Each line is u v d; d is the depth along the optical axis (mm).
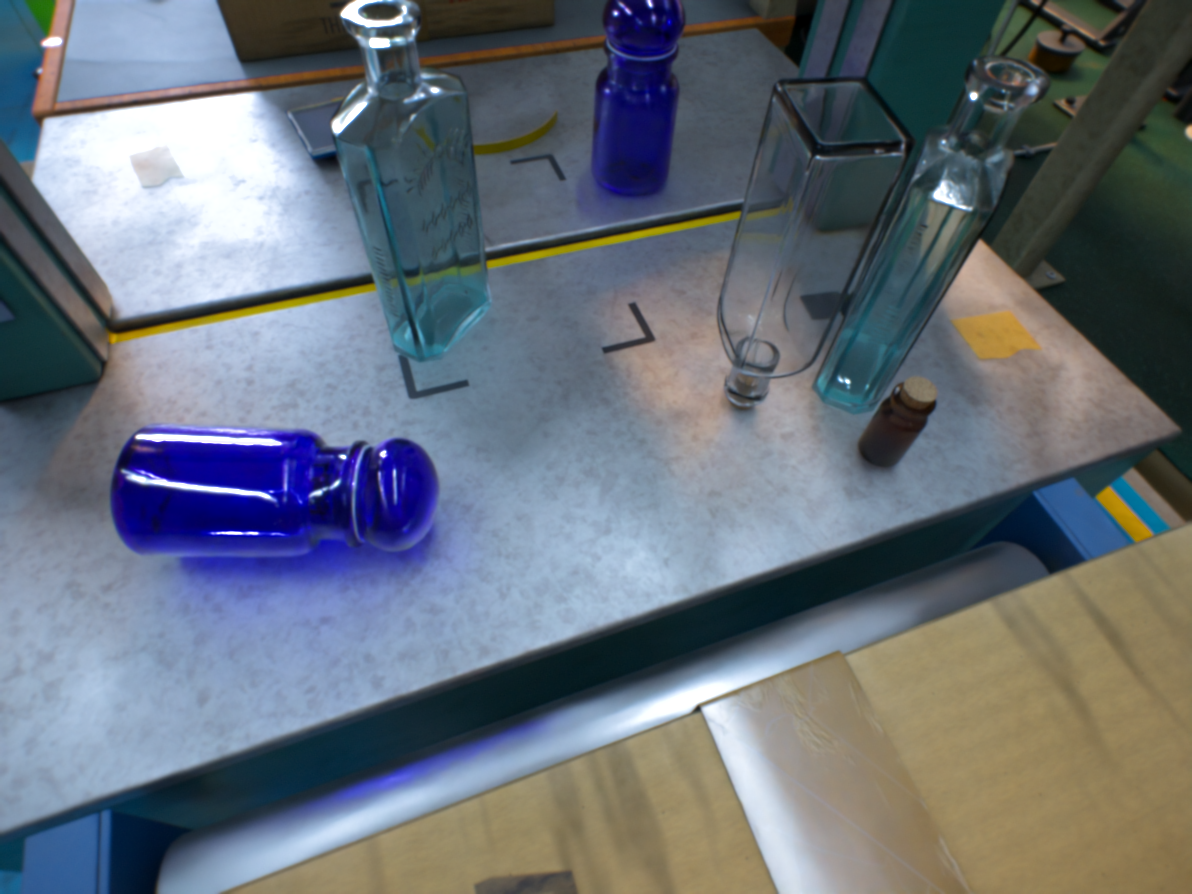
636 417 402
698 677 320
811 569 375
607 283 471
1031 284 590
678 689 316
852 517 368
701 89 635
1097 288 596
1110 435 409
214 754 286
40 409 388
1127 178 702
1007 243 576
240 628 318
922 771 189
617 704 312
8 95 2127
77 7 681
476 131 577
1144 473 509
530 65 649
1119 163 718
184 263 465
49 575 330
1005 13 932
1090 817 185
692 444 392
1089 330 564
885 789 185
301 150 550
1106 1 956
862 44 426
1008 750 194
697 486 375
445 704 339
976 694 202
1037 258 577
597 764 185
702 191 539
